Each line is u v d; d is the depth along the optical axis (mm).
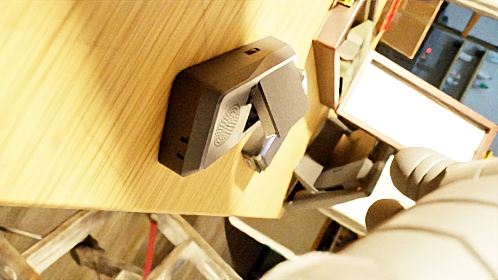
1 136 117
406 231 58
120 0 133
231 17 211
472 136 624
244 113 226
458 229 53
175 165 208
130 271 1485
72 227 1054
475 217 55
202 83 186
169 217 1213
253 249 6692
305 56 388
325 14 379
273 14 261
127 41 146
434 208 62
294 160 648
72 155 150
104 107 153
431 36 4998
